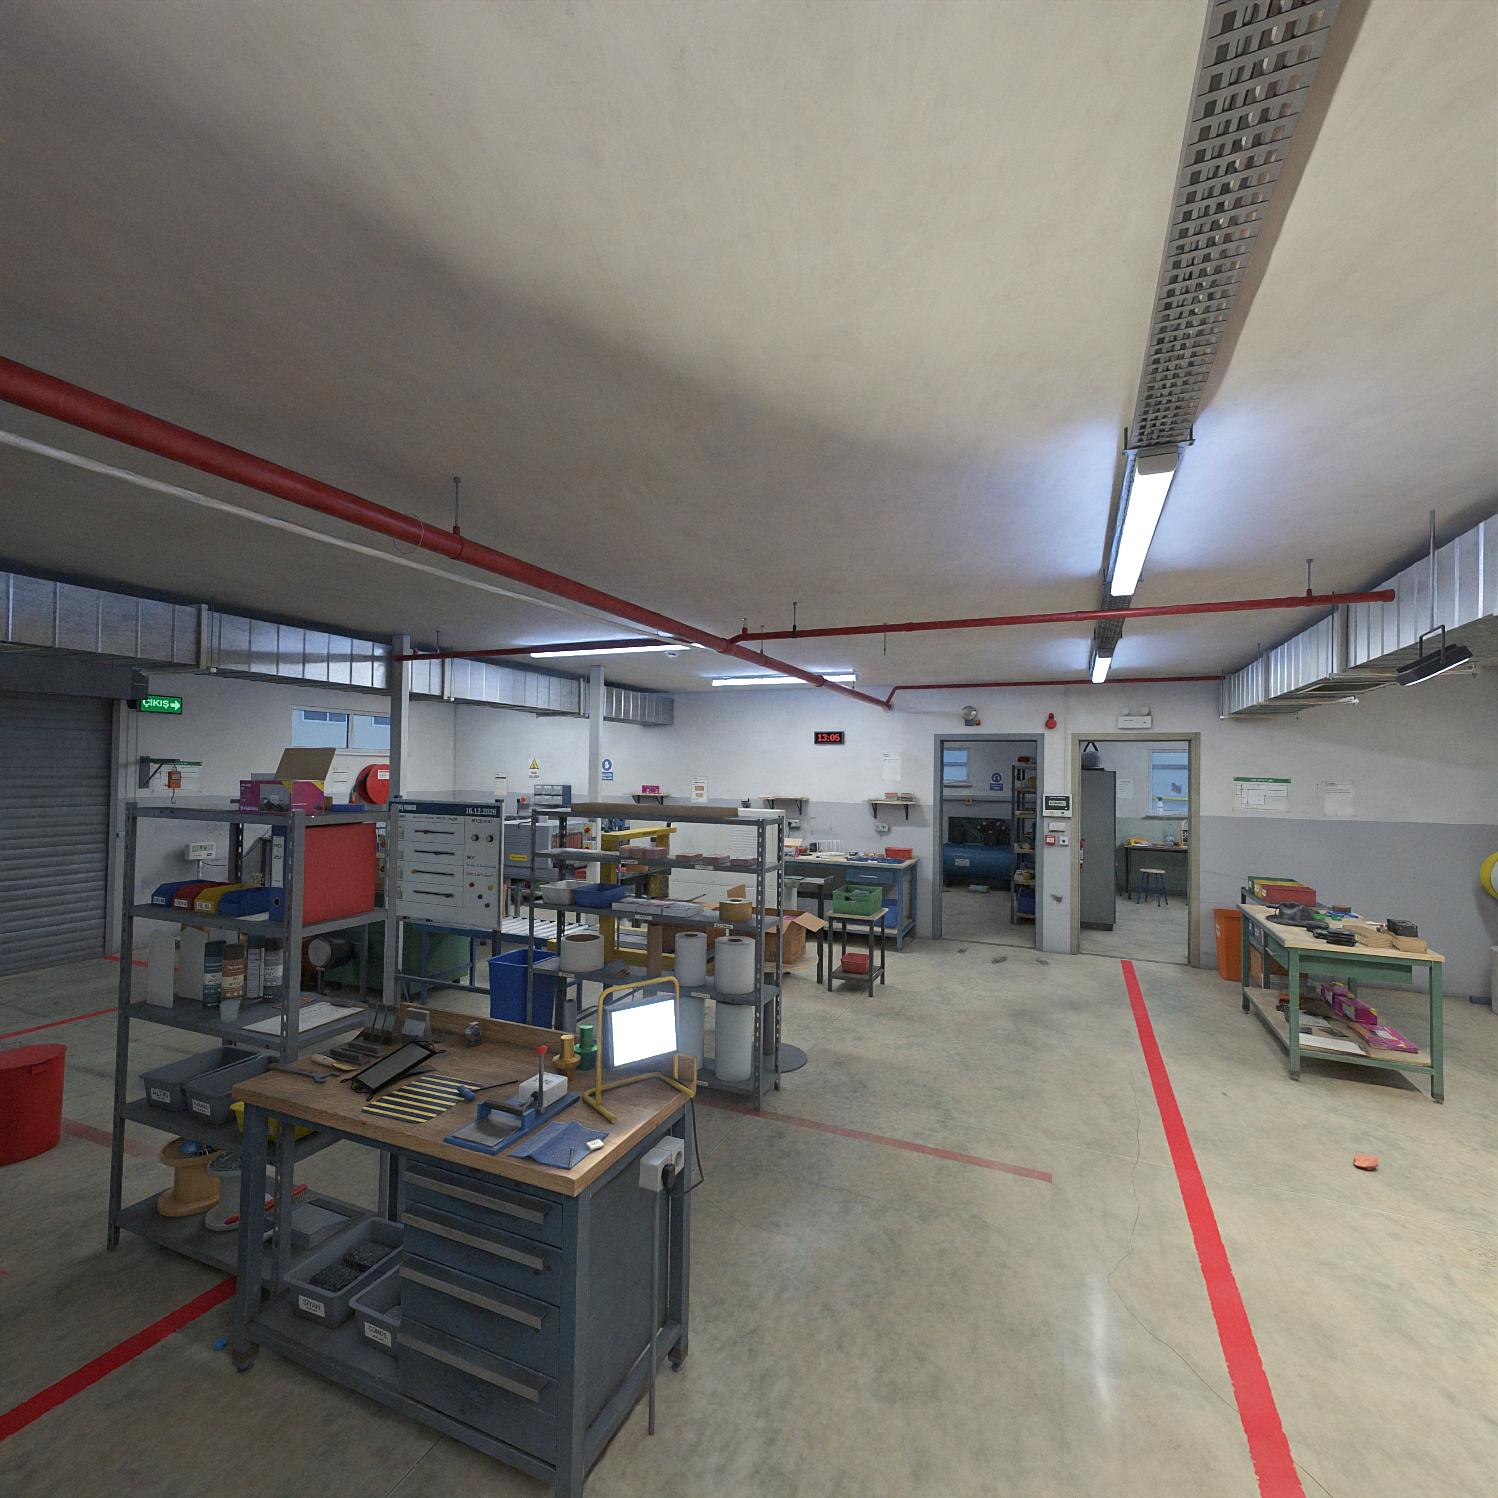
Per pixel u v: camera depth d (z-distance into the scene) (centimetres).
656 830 501.5
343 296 150.0
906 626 385.7
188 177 121.1
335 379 182.1
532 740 1001.9
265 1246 256.6
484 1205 180.8
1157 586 368.0
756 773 869.9
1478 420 196.3
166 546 327.5
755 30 95.2
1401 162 115.1
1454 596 266.9
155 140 114.3
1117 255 134.8
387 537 307.4
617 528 290.1
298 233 132.8
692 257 136.4
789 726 854.7
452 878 486.1
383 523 213.2
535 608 440.0
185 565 358.6
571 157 115.0
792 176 117.8
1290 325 155.4
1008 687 760.3
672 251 134.9
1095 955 728.2
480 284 145.2
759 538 299.7
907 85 102.3
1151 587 370.1
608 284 144.3
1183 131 109.4
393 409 196.6
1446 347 163.4
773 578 361.9
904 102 104.9
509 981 452.6
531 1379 176.6
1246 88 95.9
